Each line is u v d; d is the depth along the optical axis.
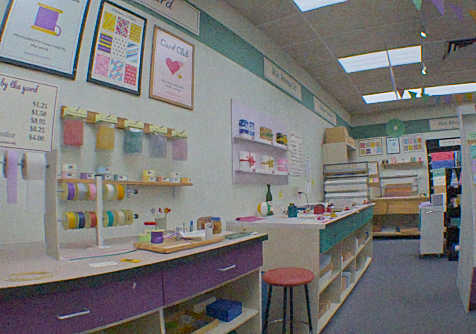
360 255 3.427
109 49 1.464
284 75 3.473
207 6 2.270
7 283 0.535
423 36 2.863
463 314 1.771
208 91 2.219
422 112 5.830
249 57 2.803
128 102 1.584
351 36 3.126
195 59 2.108
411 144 5.941
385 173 6.241
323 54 3.646
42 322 0.591
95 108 1.399
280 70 3.385
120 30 1.525
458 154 3.741
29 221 1.057
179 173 1.778
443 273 2.933
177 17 1.938
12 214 0.991
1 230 0.936
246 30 2.799
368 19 2.724
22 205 1.037
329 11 2.645
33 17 1.058
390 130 6.210
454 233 3.682
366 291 2.825
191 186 1.987
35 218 1.085
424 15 2.470
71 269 0.760
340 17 2.740
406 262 3.746
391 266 3.661
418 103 5.624
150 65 1.733
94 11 1.373
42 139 1.134
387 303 2.400
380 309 2.291
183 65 1.982
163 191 1.770
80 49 1.315
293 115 3.630
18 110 1.030
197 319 1.439
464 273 2.103
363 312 2.289
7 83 0.977
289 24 2.932
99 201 1.182
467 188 2.162
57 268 0.749
